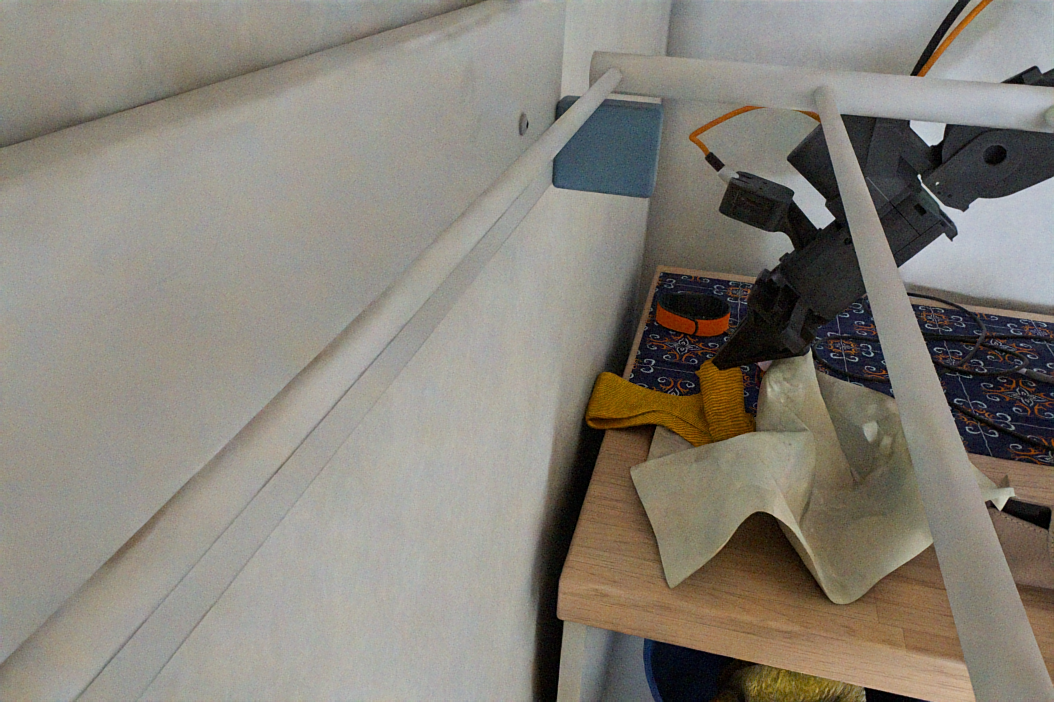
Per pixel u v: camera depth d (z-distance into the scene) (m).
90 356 0.104
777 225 0.618
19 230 0.090
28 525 0.098
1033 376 0.828
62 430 0.101
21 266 0.091
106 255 0.104
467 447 0.360
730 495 0.542
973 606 0.079
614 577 0.566
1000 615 0.077
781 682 0.876
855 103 0.316
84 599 0.074
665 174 1.066
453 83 0.220
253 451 0.095
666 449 0.695
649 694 1.018
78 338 0.101
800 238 0.631
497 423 0.410
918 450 0.104
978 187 0.539
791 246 1.067
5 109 0.106
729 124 1.019
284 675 0.214
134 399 0.113
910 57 0.938
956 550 0.086
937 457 0.099
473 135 0.244
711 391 0.694
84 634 0.071
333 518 0.230
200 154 0.119
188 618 0.135
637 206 0.933
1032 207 0.976
